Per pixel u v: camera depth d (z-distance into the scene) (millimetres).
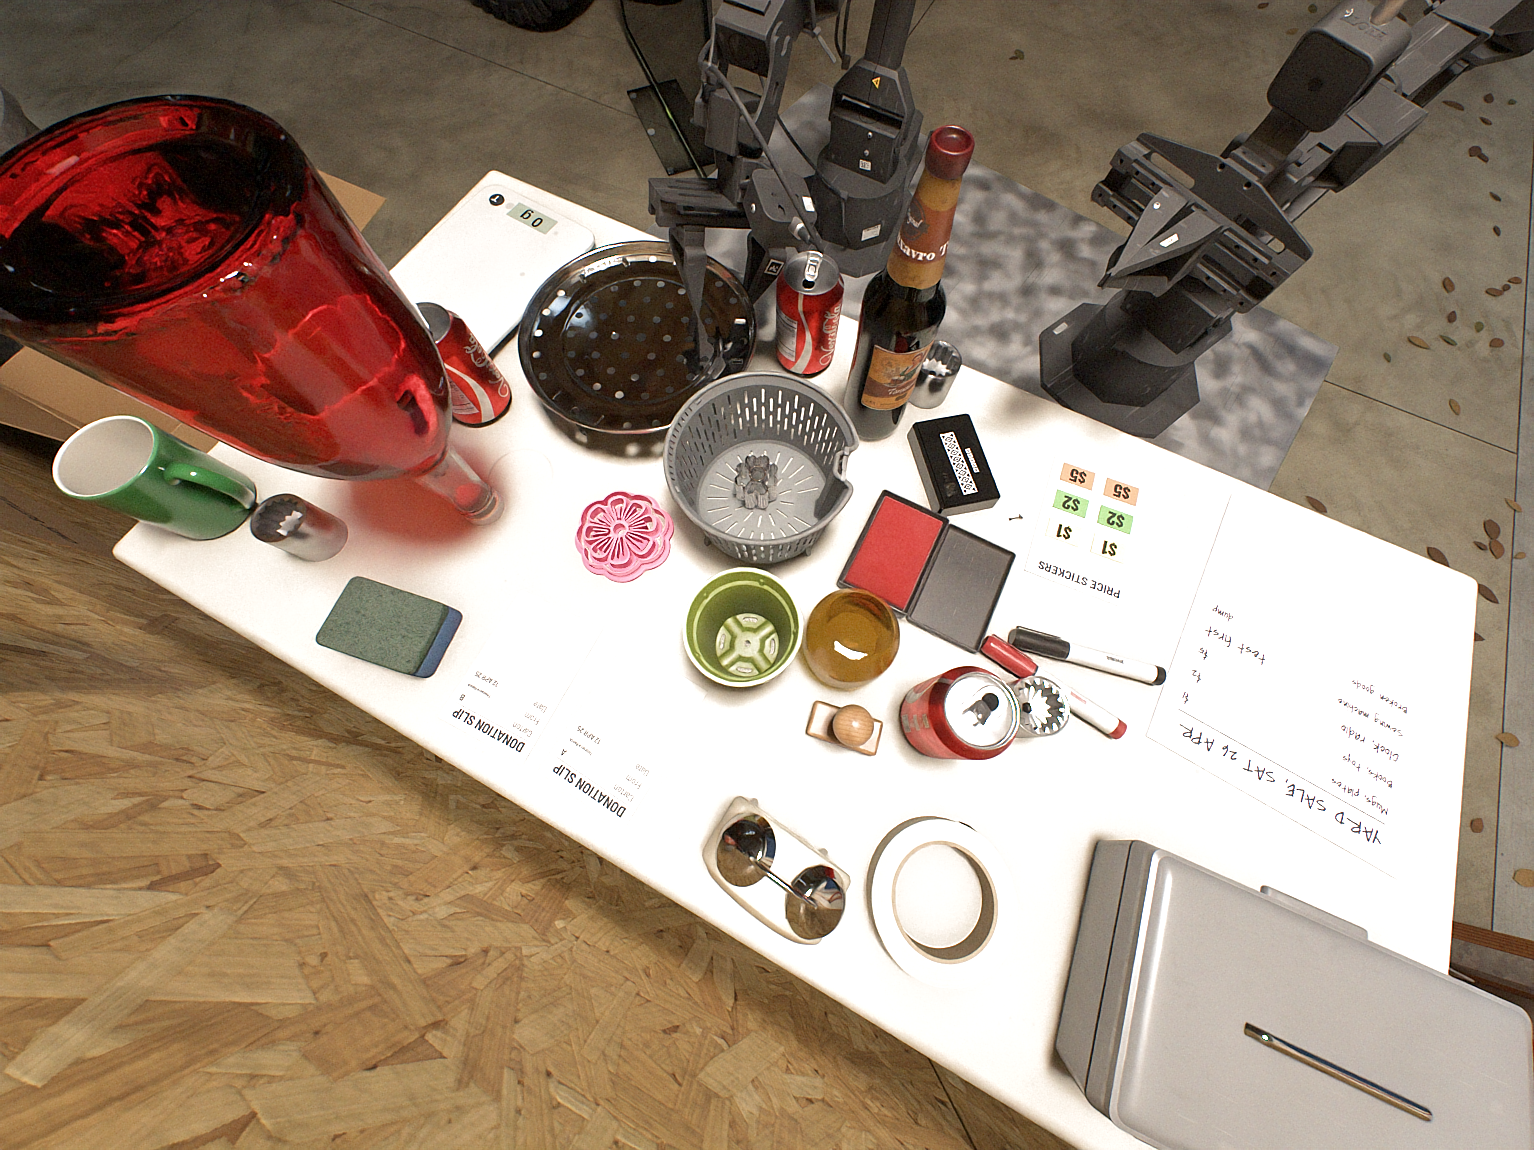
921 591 508
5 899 188
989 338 732
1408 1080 327
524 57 1922
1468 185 1782
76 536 626
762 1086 315
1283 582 519
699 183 478
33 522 592
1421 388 1506
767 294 629
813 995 486
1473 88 1951
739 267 766
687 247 478
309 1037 198
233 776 333
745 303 555
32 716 287
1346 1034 334
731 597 459
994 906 404
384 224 1647
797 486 544
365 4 2010
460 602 501
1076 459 562
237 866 261
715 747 462
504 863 413
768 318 617
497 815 498
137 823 254
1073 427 575
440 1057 219
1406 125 400
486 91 1858
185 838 261
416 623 461
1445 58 417
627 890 491
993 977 411
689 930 478
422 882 331
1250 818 450
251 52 1907
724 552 516
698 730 467
